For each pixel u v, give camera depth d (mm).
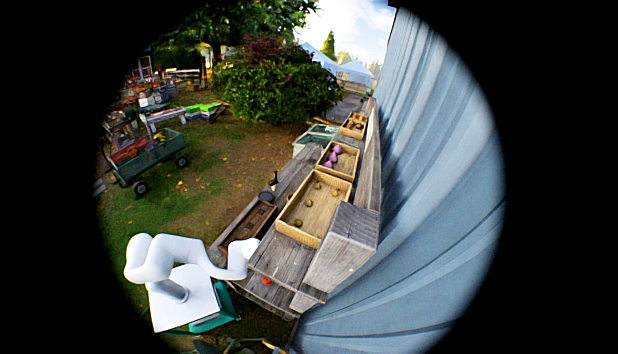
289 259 395
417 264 196
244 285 727
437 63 273
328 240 210
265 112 2858
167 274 356
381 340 172
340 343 286
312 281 328
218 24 3863
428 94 327
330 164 675
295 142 2356
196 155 2998
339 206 235
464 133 142
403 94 571
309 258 404
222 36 4568
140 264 356
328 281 295
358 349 215
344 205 238
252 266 368
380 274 299
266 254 397
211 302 748
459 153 154
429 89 319
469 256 111
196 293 763
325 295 336
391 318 188
